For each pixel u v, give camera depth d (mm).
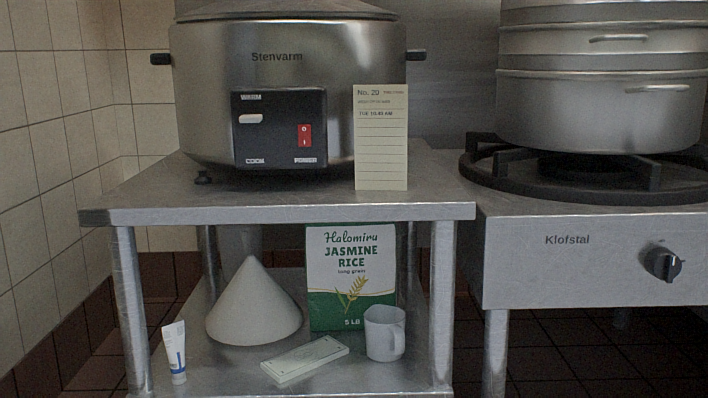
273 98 870
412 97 1617
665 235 888
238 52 881
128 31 1560
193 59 925
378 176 919
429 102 1622
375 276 1137
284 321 1150
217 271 1474
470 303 1692
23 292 1150
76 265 1373
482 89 1614
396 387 973
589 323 1560
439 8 1555
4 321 1085
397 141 898
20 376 1127
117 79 1594
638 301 917
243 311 1131
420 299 1309
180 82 973
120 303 918
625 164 987
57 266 1284
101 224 851
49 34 1268
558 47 968
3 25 1099
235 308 1136
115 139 1615
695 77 958
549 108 1000
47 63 1258
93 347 1446
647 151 973
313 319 1157
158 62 1042
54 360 1257
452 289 924
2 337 1078
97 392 1281
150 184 991
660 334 1495
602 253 895
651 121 952
